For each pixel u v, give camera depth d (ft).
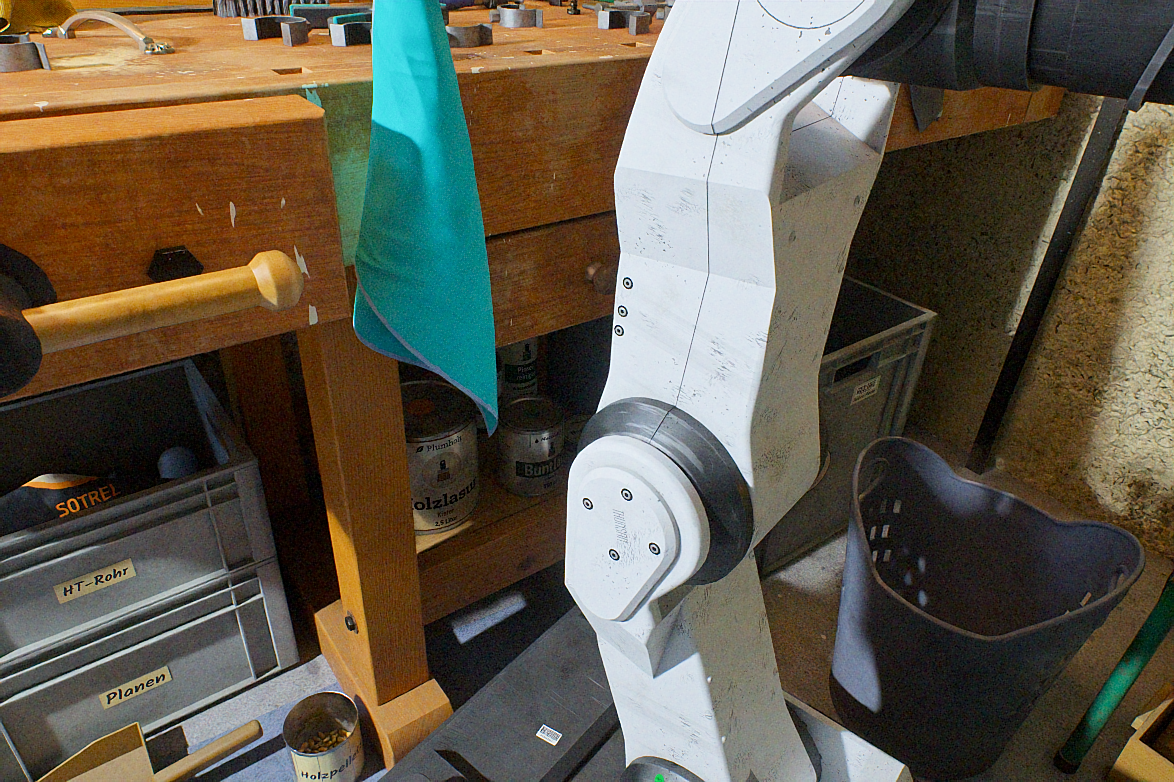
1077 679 4.005
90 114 1.607
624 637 2.025
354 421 2.676
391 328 2.032
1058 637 2.881
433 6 1.762
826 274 1.654
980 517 3.758
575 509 1.883
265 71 2.034
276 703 3.704
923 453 3.686
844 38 1.114
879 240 5.752
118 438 3.807
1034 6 1.051
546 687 3.077
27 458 3.597
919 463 3.707
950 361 5.565
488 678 3.853
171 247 1.637
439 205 1.918
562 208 2.573
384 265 1.980
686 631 2.011
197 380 3.727
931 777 3.487
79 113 1.698
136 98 1.750
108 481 3.387
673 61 1.284
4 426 3.483
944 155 5.181
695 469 1.677
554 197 2.535
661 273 1.623
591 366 4.921
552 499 3.730
